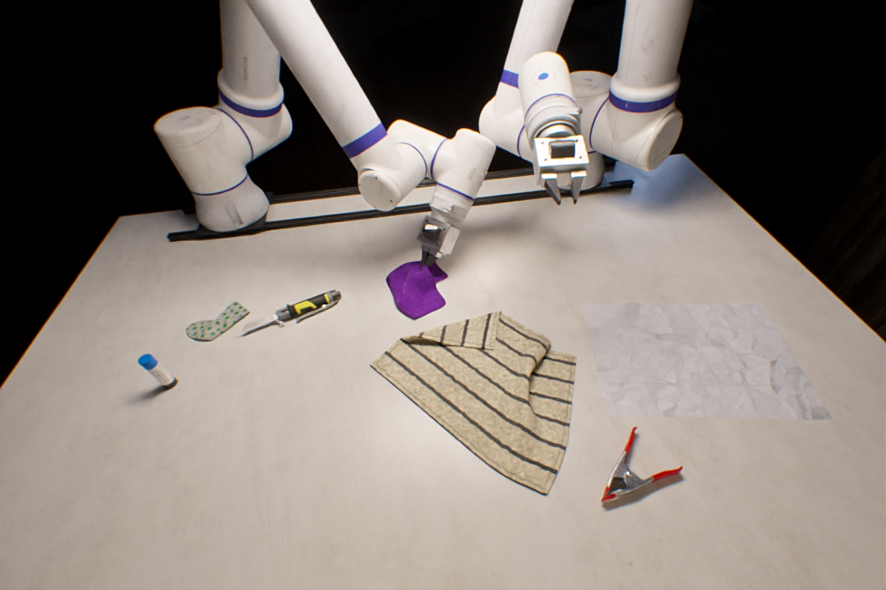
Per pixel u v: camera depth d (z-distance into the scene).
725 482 0.703
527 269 1.077
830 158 3.071
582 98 1.093
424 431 0.783
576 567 0.627
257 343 0.941
